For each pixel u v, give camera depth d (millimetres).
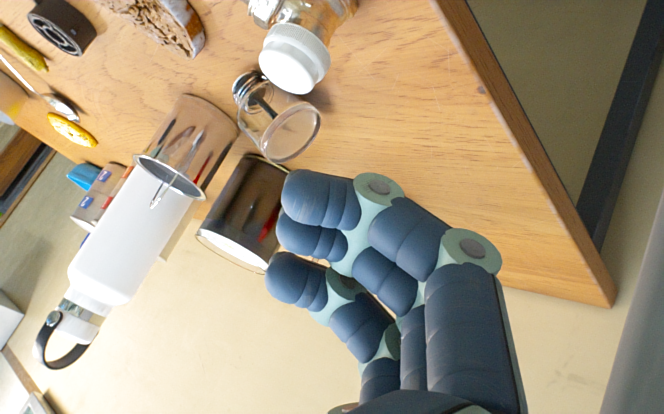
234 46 353
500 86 283
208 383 743
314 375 630
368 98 332
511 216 386
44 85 668
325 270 126
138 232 521
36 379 1092
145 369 861
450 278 91
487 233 434
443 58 265
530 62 694
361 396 112
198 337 818
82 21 421
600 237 465
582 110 598
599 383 435
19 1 458
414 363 97
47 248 1512
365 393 111
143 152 451
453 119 309
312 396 615
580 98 610
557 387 453
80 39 424
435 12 240
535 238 400
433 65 273
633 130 499
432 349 83
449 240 98
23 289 1448
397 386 109
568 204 365
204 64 398
